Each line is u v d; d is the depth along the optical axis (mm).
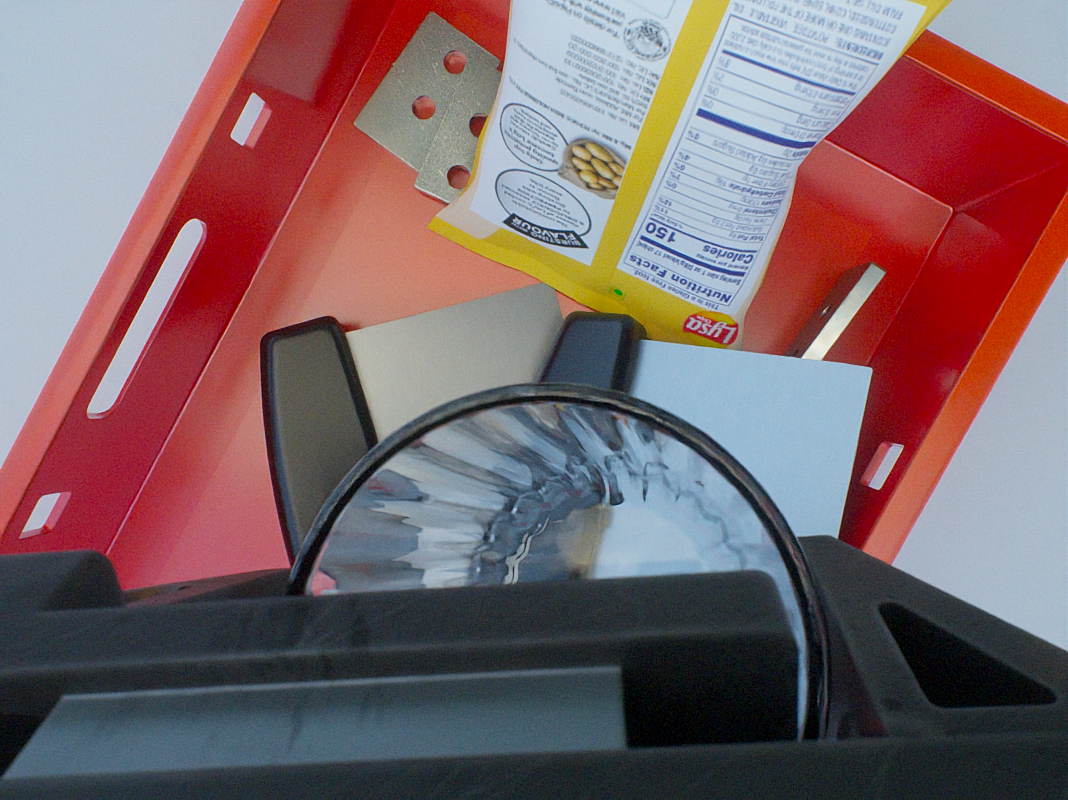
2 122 344
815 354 304
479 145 299
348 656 63
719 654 61
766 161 254
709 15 234
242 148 286
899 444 277
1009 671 91
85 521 317
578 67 252
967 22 332
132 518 345
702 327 318
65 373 269
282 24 271
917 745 50
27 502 275
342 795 51
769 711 63
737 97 243
